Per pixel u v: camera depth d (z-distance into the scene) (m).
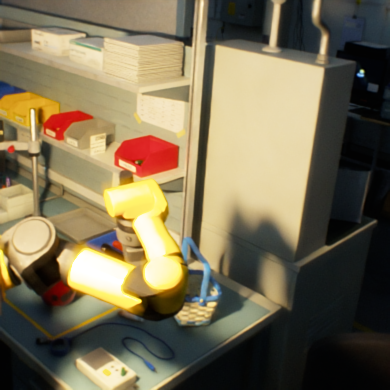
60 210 2.494
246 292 1.999
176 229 2.176
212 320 1.832
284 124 1.851
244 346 1.976
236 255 2.140
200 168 2.161
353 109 4.552
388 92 4.290
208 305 1.753
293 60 1.787
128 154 2.089
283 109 1.840
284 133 1.860
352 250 2.249
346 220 2.295
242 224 2.082
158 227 1.273
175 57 1.882
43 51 2.191
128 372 1.540
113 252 2.134
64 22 2.347
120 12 2.247
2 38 2.291
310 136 1.795
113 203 1.319
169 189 2.033
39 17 2.459
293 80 1.789
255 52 1.880
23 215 2.410
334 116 1.845
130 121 2.210
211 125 2.070
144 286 1.150
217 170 2.103
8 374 2.657
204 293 1.720
